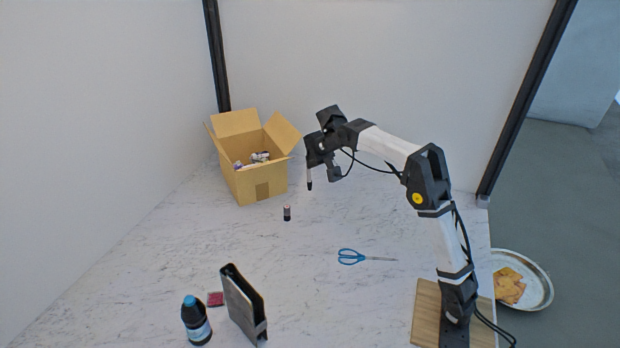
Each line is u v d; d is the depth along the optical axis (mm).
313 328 883
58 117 825
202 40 1272
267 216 1205
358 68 1205
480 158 1240
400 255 1080
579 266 2042
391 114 1260
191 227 1155
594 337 1694
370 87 1229
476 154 1236
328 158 1027
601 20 2930
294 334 869
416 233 1157
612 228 2303
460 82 1115
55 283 918
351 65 1207
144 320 890
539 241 2195
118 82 964
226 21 1274
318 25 1167
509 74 1053
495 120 1146
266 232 1145
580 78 3220
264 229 1155
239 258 1056
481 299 944
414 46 1101
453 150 1258
